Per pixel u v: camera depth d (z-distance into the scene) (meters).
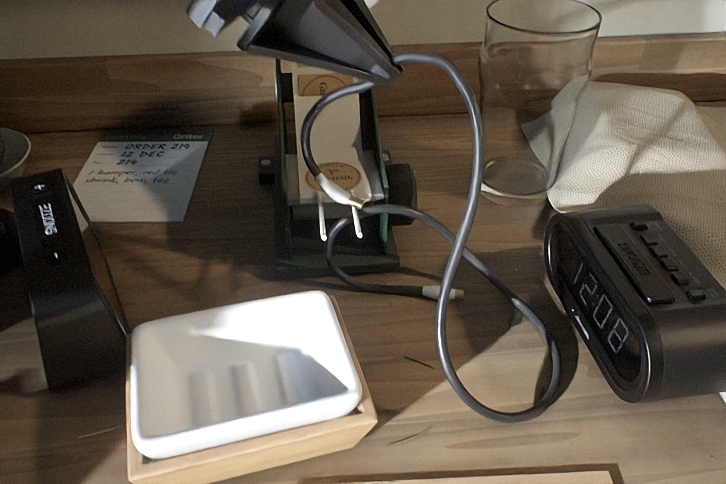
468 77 0.654
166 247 0.504
